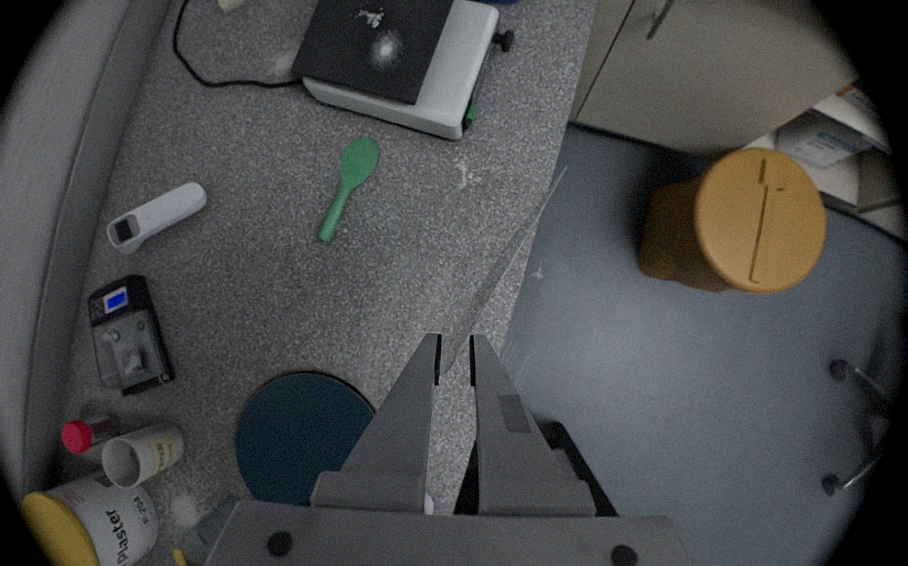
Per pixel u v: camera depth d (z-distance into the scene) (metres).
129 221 0.487
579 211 1.342
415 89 0.403
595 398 1.328
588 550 0.090
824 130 0.916
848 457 1.219
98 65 0.470
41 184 0.446
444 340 0.482
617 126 1.146
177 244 0.522
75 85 0.448
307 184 0.503
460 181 0.482
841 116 0.776
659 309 1.309
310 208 0.502
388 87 0.406
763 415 1.263
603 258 1.331
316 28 0.416
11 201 0.410
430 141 0.487
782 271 0.900
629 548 0.088
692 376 1.294
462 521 0.098
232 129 0.516
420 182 0.487
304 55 0.417
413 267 0.487
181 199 0.495
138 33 0.502
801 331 1.253
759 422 1.265
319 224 0.500
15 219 0.422
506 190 0.476
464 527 0.097
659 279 1.310
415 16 0.404
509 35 0.428
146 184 0.529
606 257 1.330
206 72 0.522
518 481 0.116
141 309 0.503
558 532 0.095
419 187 0.488
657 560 0.086
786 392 1.255
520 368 1.356
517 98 0.476
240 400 0.509
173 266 0.522
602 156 1.335
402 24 0.406
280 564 0.087
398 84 0.405
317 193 0.501
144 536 0.492
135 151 0.533
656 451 1.303
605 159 1.334
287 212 0.505
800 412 1.248
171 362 0.521
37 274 0.473
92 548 0.402
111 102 0.501
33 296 0.474
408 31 0.405
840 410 1.229
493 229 0.477
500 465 0.125
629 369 1.317
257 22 0.515
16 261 0.437
